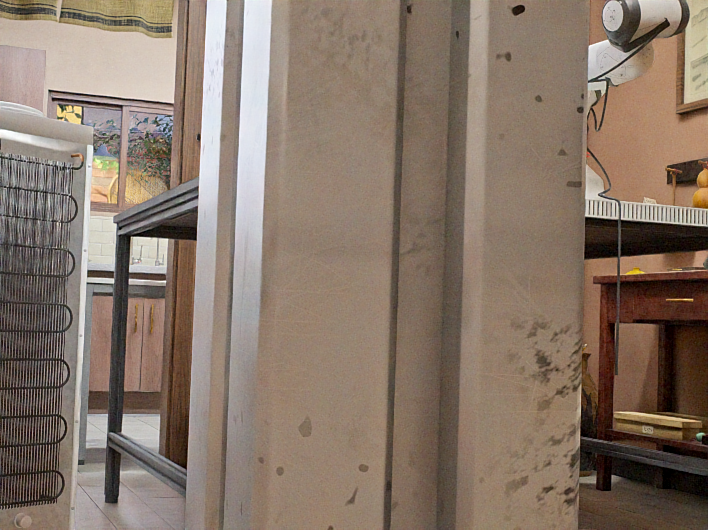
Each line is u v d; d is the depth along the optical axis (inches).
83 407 164.61
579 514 134.89
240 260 4.91
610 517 133.40
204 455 5.44
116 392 132.40
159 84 274.95
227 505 4.90
